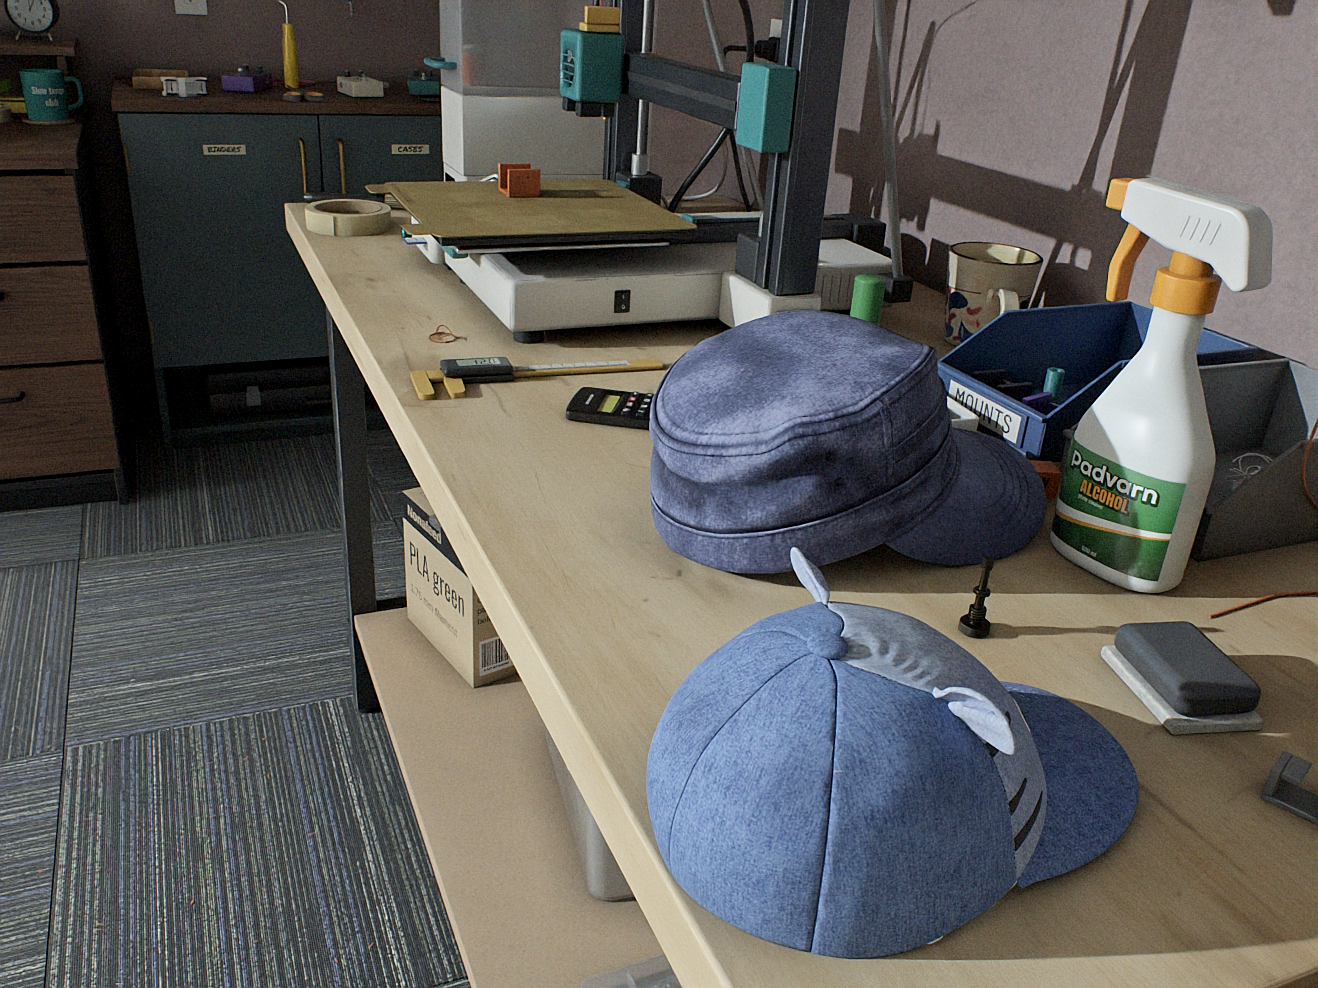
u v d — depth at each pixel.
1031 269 1.018
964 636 0.596
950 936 0.408
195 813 1.561
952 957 0.399
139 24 2.602
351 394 1.550
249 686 1.832
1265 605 0.646
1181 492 0.617
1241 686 0.527
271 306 2.565
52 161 2.031
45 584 2.078
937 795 0.388
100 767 1.634
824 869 0.382
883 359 0.621
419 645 1.631
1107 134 1.029
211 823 1.545
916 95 1.279
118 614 2.002
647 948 1.154
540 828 1.303
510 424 0.827
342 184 2.480
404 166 2.551
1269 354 0.902
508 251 0.972
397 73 2.868
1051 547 0.697
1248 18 0.884
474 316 1.067
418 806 1.325
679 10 1.816
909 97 1.291
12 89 2.558
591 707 0.520
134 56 2.625
